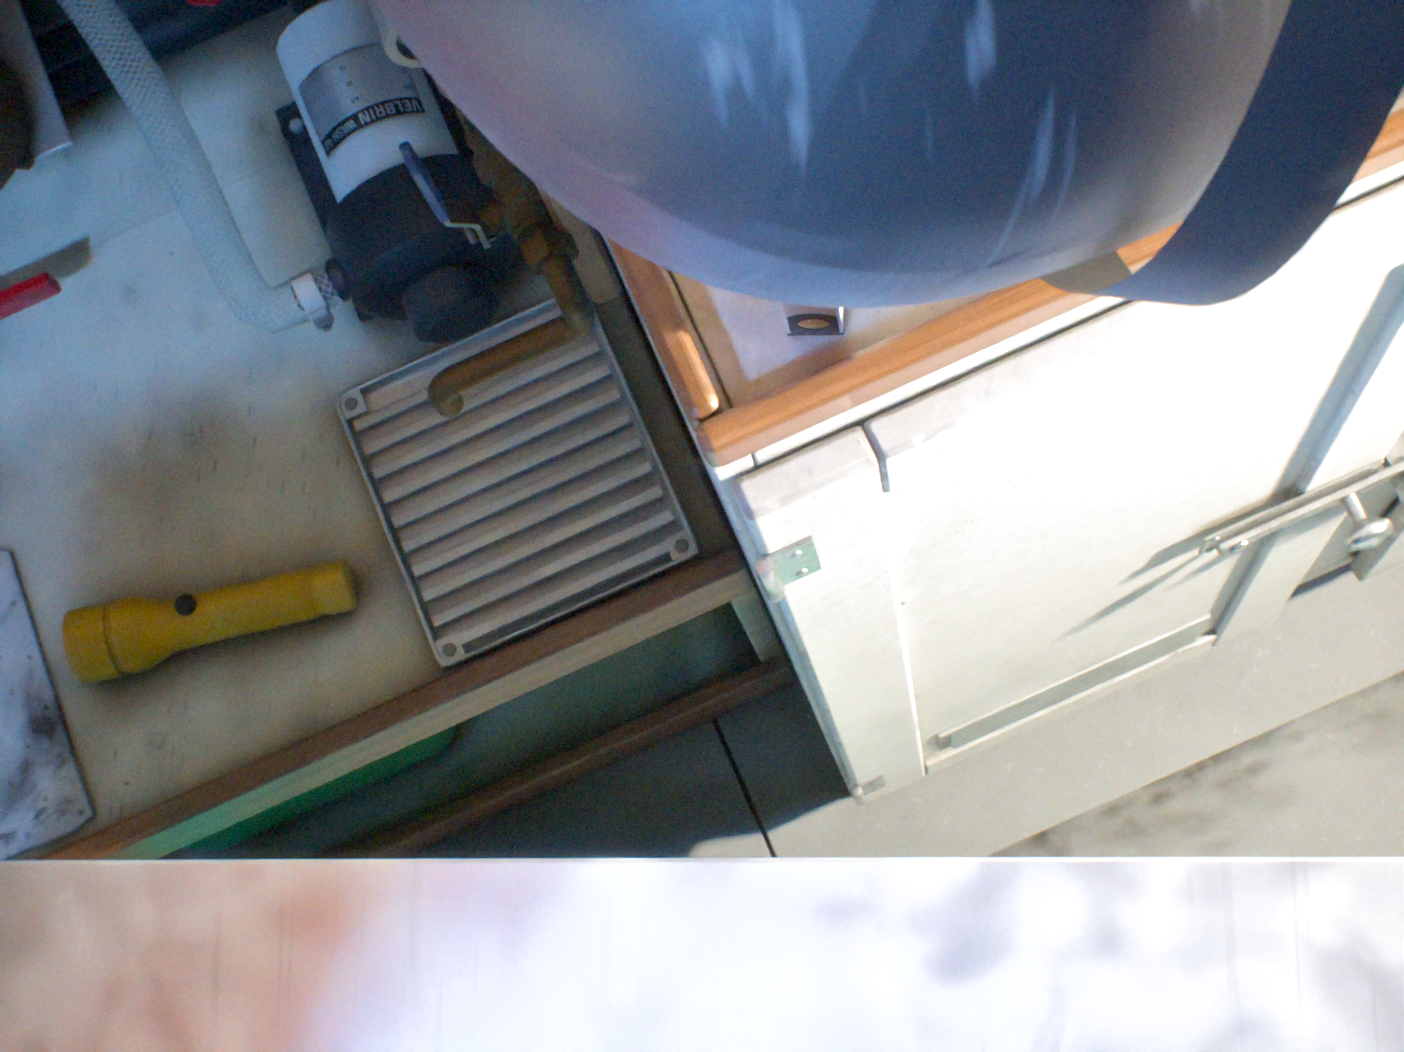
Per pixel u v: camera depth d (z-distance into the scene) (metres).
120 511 1.325
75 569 1.320
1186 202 0.217
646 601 1.255
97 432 1.339
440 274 1.246
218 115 1.379
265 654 1.294
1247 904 0.720
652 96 0.194
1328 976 0.712
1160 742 1.616
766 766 1.646
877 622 0.993
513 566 1.286
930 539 0.912
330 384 1.328
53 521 1.329
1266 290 0.749
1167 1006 0.716
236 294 1.350
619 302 1.319
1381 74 0.197
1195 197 0.217
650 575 1.265
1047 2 0.185
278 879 0.760
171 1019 0.753
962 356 0.738
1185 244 0.213
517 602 1.281
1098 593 1.193
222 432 1.329
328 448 1.319
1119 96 0.194
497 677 1.256
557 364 1.302
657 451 1.294
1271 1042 0.709
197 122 1.380
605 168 0.205
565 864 0.749
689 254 0.213
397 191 1.233
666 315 0.734
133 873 0.766
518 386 1.302
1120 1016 0.717
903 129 0.191
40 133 1.234
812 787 1.638
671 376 0.731
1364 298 0.838
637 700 1.632
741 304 0.759
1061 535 1.013
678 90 0.192
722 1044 0.729
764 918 0.737
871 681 1.122
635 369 1.308
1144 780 1.611
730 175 0.198
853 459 0.748
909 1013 0.725
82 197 1.377
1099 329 0.749
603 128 0.200
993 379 0.750
